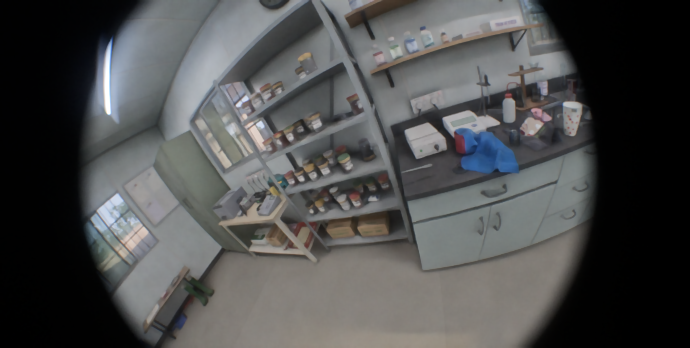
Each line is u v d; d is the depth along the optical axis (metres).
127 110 1.010
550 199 0.446
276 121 1.338
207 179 1.798
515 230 0.596
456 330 0.591
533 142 0.421
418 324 0.734
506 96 0.568
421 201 0.647
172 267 1.619
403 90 0.983
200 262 2.052
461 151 0.637
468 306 0.665
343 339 0.831
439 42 0.753
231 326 1.139
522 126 0.497
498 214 0.565
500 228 0.616
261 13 0.855
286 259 1.772
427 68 0.863
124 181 1.290
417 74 0.902
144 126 1.572
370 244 1.482
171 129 1.791
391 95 1.022
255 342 0.950
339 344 0.807
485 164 0.514
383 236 1.357
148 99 1.212
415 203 0.660
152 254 1.421
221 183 1.975
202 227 2.161
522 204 0.513
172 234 1.794
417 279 0.997
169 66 1.079
